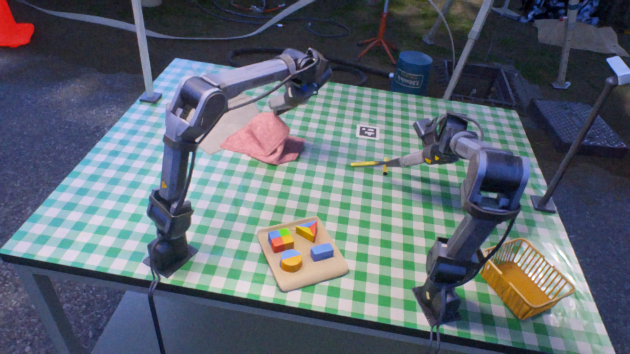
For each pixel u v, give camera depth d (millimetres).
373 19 4881
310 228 1121
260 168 1343
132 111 1514
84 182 1226
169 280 1006
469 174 767
